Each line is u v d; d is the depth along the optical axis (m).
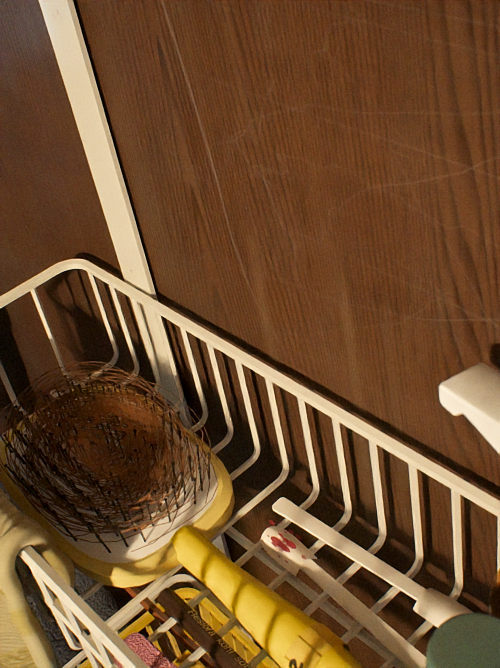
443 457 0.321
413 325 0.294
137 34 0.324
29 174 0.471
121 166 0.388
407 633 0.421
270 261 0.338
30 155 0.456
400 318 0.297
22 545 0.312
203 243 0.370
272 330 0.365
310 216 0.304
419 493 0.347
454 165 0.243
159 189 0.374
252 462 0.416
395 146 0.256
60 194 0.454
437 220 0.259
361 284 0.303
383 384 0.325
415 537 0.348
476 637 0.218
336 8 0.245
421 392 0.310
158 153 0.358
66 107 0.398
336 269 0.309
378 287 0.297
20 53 0.403
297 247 0.320
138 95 0.346
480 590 0.351
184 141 0.339
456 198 0.249
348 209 0.287
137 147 0.369
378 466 0.342
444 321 0.281
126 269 0.430
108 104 0.368
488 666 0.212
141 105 0.349
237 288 0.368
